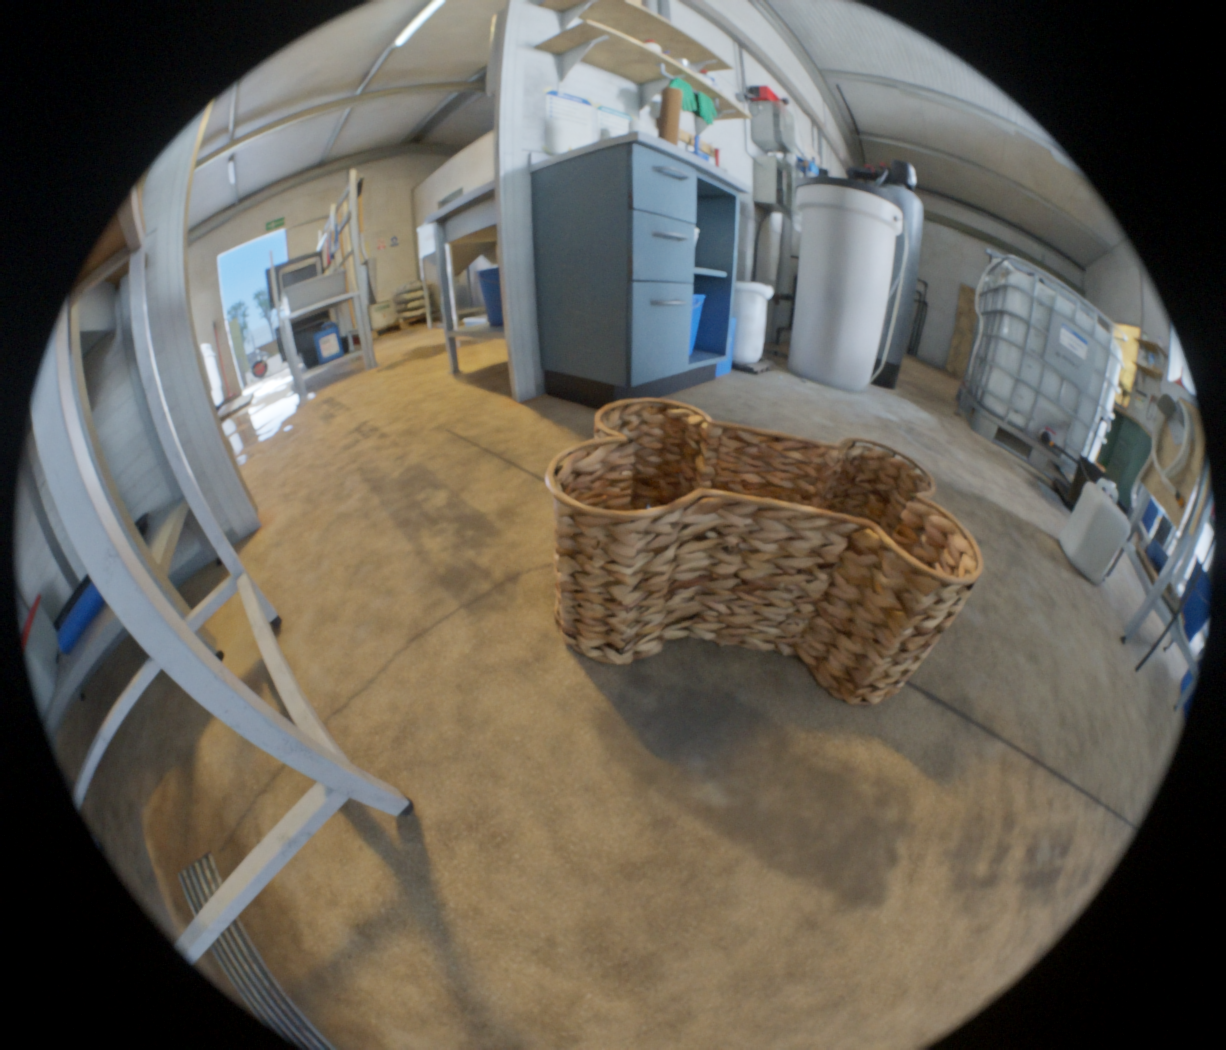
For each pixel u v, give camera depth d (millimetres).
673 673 450
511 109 524
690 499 342
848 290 1199
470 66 1195
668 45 442
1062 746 215
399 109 1636
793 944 177
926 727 344
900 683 370
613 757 367
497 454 910
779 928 196
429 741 367
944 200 2069
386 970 131
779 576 387
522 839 290
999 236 1745
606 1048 90
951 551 326
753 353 1565
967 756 291
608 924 220
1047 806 157
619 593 383
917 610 282
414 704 403
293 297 1426
